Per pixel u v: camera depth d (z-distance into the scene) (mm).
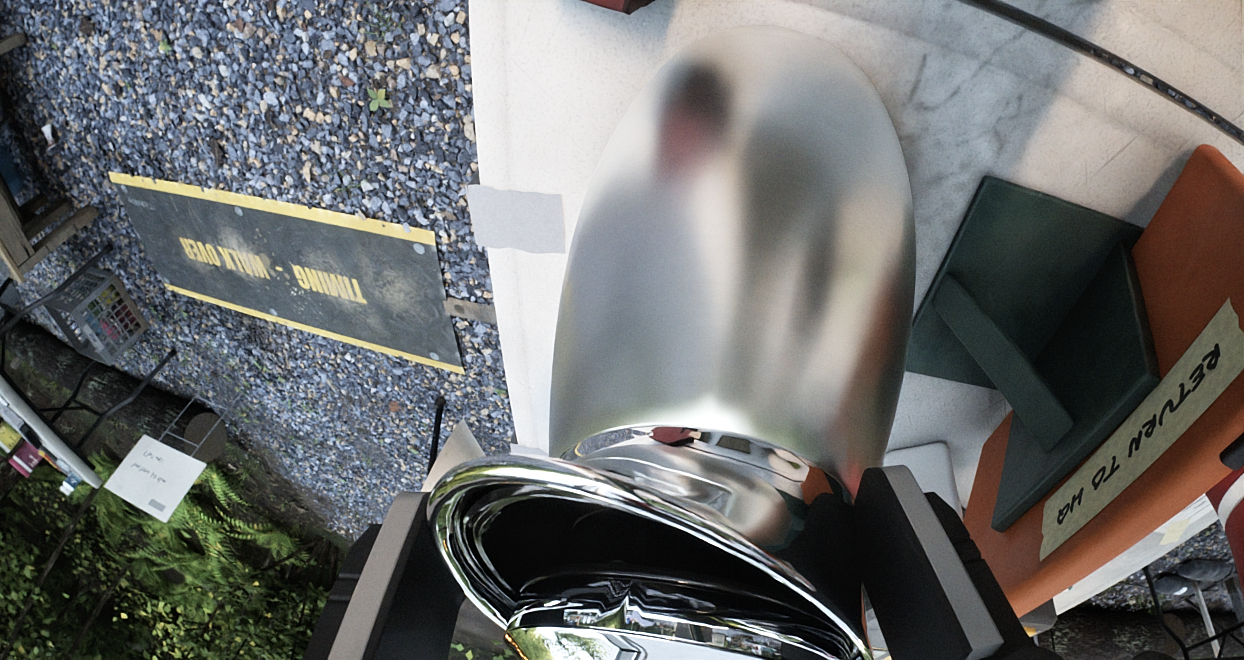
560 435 102
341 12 831
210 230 1282
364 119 1005
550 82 232
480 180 277
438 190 1132
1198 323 144
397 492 2395
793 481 84
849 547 87
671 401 89
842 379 99
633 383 93
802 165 122
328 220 1213
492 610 90
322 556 3289
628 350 97
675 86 157
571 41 217
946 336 303
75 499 5130
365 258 1293
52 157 1109
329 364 1700
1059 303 273
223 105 989
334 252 1291
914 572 71
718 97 140
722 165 119
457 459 225
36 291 1776
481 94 238
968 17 187
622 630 65
